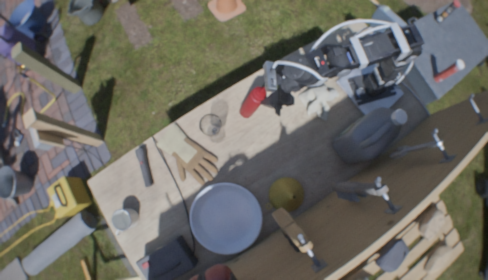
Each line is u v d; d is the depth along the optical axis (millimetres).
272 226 930
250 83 1012
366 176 826
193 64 1940
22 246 1705
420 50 587
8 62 1983
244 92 1006
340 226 560
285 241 717
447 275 1669
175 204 941
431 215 1566
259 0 2033
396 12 2036
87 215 1693
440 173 435
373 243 385
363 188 512
